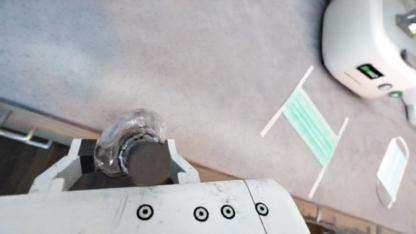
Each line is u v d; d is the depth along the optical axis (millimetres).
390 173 465
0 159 849
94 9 246
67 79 218
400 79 387
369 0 376
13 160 865
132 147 79
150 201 105
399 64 363
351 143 425
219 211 110
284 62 383
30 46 209
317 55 437
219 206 113
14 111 334
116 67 244
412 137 556
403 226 444
